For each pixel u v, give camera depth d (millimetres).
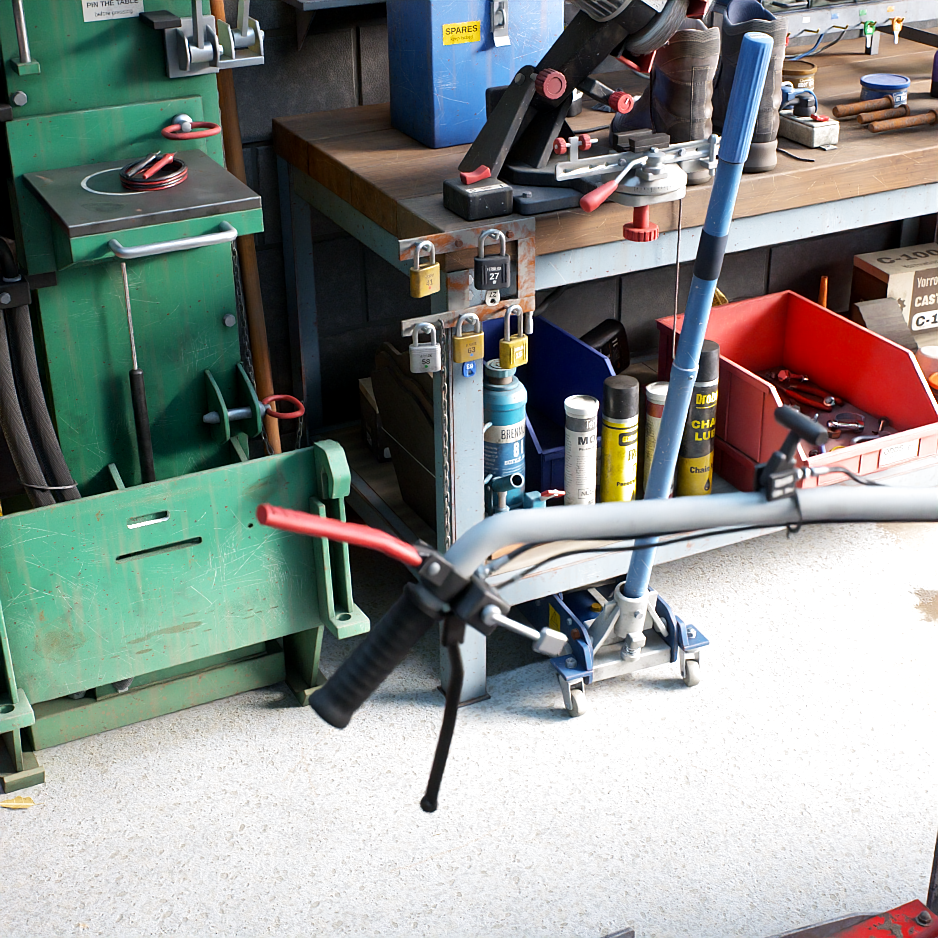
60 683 2437
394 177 2589
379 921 2284
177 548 2449
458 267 2379
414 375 2609
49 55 2191
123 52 2235
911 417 2953
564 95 2444
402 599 1253
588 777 2569
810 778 2559
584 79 2426
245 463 2451
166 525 2425
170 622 2486
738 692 2772
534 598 2730
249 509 2479
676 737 2660
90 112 2231
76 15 2186
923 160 2707
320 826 2471
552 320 3432
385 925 2277
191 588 2482
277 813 2500
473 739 2663
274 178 3009
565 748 2637
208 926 2280
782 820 2468
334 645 2921
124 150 2275
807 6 2915
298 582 2565
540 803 2513
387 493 2977
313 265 3084
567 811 2494
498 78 2730
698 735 2664
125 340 2413
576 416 2725
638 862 2387
